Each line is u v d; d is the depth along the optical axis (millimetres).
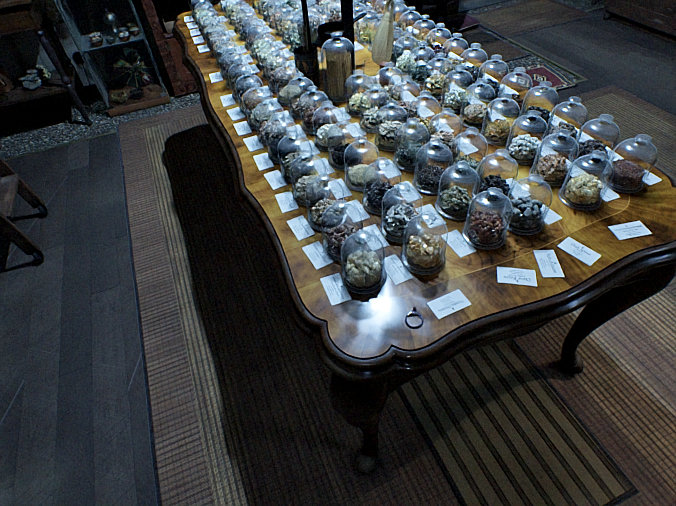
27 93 2784
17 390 1631
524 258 903
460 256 917
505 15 3834
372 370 770
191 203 2320
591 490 1269
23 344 1773
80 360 1702
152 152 2692
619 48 3248
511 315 817
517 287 853
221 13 2085
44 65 3015
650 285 1088
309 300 866
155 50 3222
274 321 1760
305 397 1529
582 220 967
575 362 1478
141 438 1474
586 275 862
